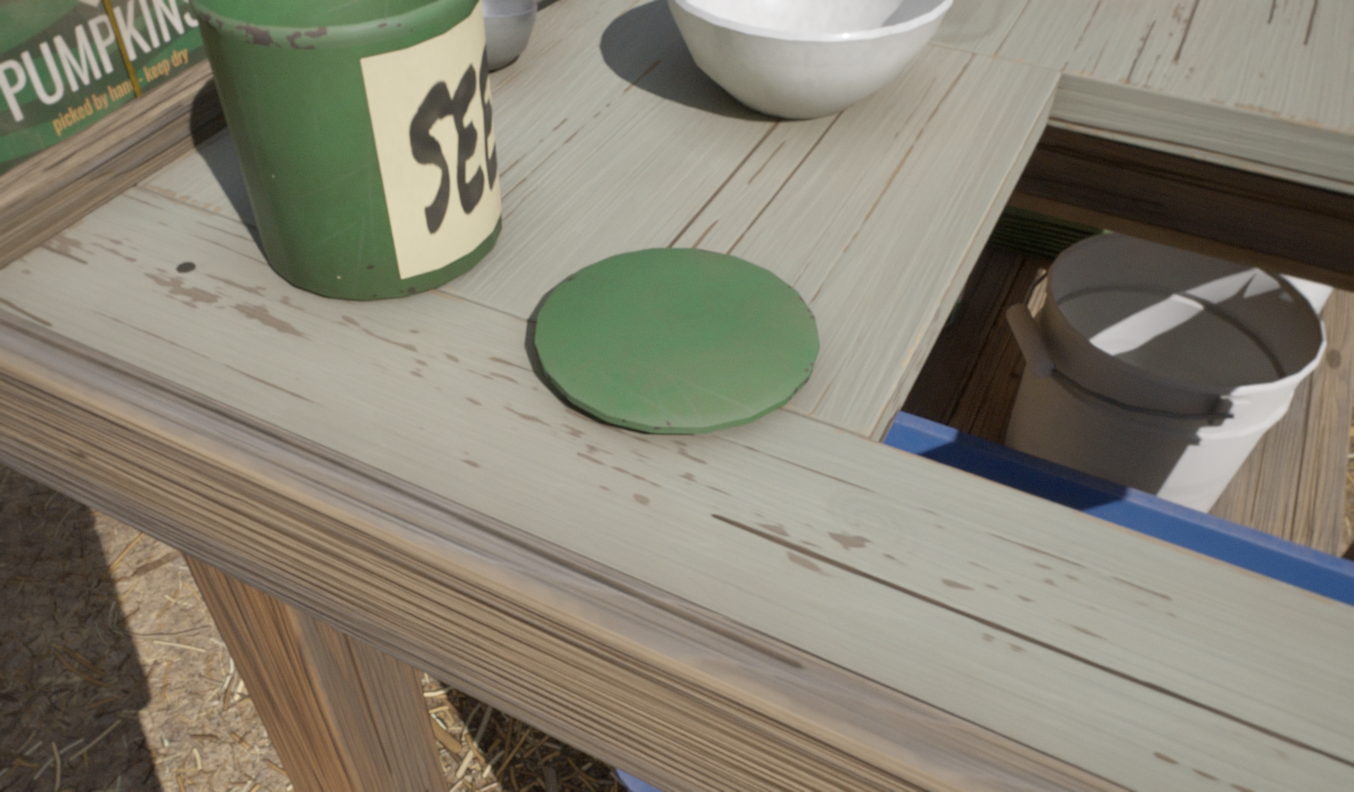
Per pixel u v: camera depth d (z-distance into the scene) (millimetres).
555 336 362
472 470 333
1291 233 686
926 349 402
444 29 337
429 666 331
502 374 365
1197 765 261
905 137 474
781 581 301
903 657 283
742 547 310
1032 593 298
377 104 338
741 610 294
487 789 1157
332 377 365
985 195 440
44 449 372
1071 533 313
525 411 352
